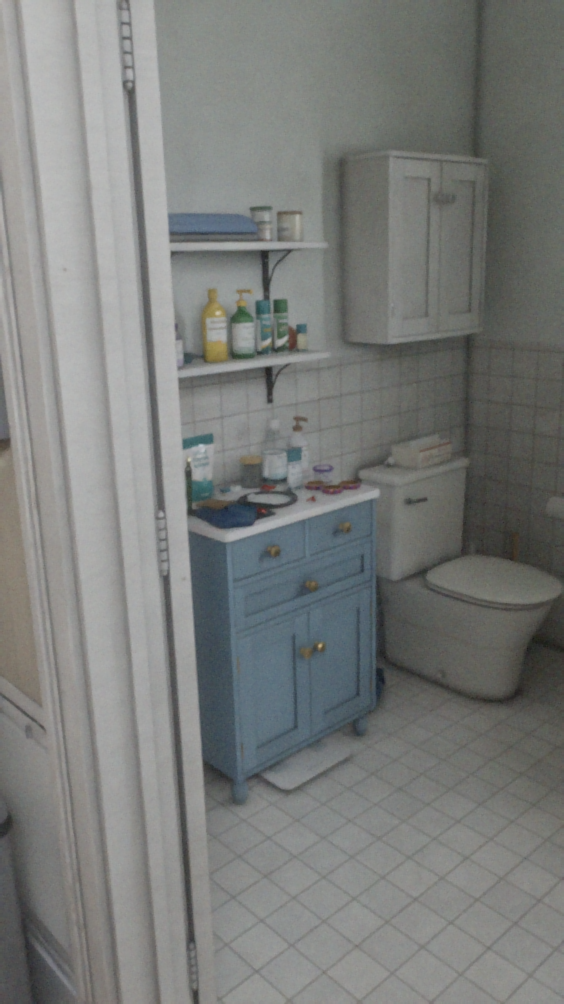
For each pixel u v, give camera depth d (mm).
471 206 2980
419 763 2678
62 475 1244
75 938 1515
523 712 2957
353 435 3079
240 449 2725
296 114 2627
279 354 2598
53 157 1130
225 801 2518
